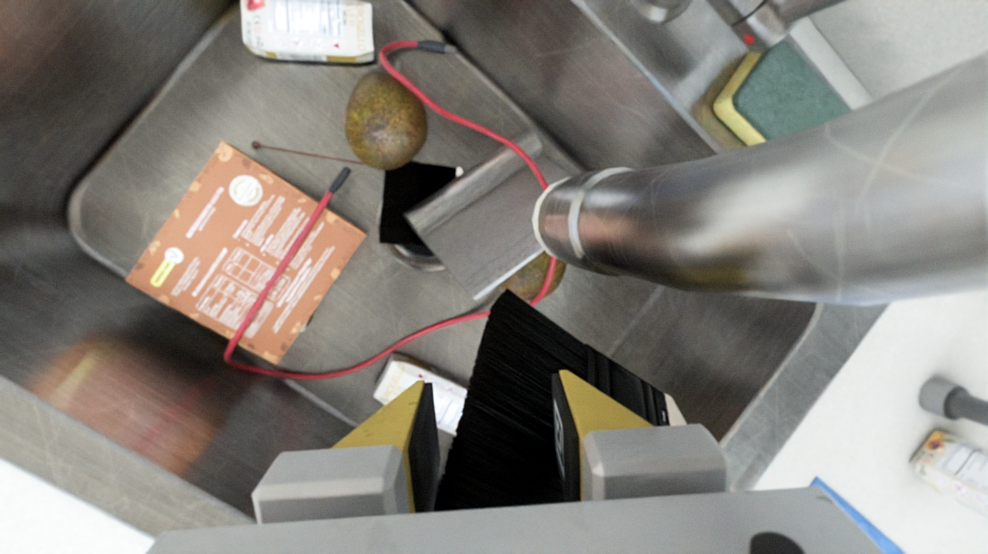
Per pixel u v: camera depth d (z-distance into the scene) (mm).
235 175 399
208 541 70
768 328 431
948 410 420
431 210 477
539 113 504
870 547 62
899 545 453
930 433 445
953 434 452
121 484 300
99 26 342
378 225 502
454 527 70
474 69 506
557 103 461
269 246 410
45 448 289
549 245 139
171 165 456
